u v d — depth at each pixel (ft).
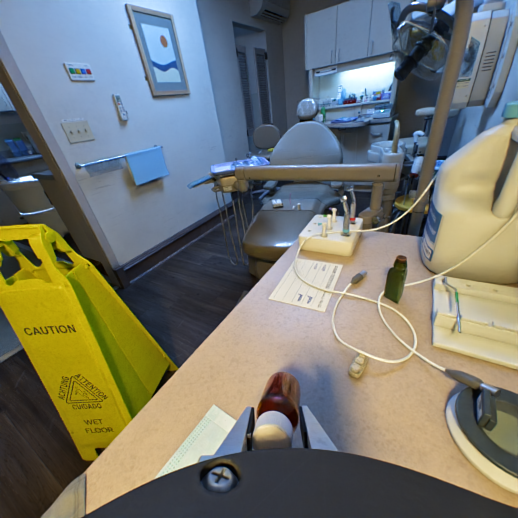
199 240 8.931
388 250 1.830
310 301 1.470
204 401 1.042
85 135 5.571
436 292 1.374
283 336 1.281
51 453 3.598
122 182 6.446
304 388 1.037
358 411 0.937
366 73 10.011
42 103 4.917
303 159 7.101
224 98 10.450
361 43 8.906
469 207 1.308
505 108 1.197
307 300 1.481
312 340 1.237
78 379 2.864
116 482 0.848
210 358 1.220
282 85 14.054
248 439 0.515
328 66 9.879
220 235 9.071
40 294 2.463
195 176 8.478
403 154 5.514
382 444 0.843
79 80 5.338
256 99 13.728
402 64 3.065
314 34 9.441
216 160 9.185
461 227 1.325
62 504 0.813
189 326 5.382
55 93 5.052
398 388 0.991
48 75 4.924
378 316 1.315
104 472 0.877
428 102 11.614
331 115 10.822
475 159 1.289
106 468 0.886
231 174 4.724
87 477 0.871
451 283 1.366
